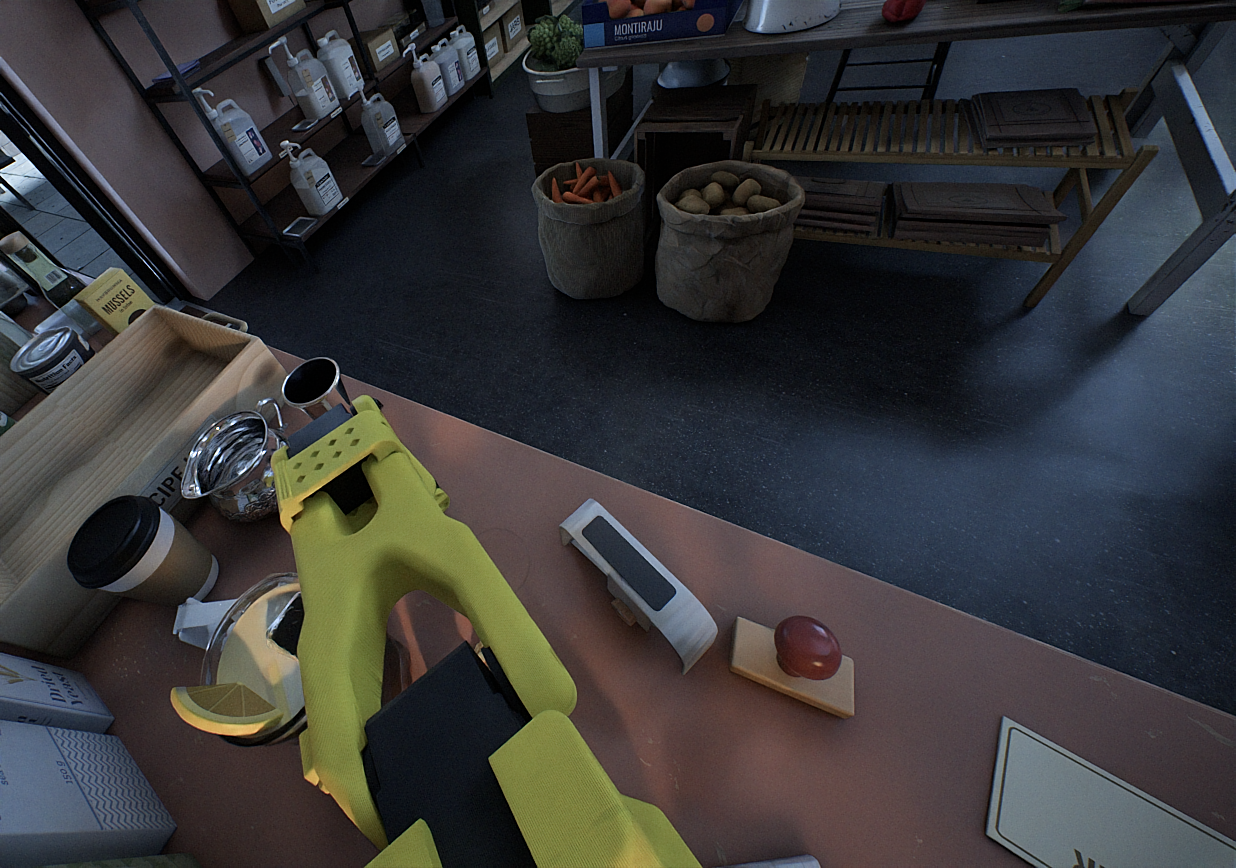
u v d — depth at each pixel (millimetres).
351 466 197
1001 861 219
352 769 106
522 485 402
